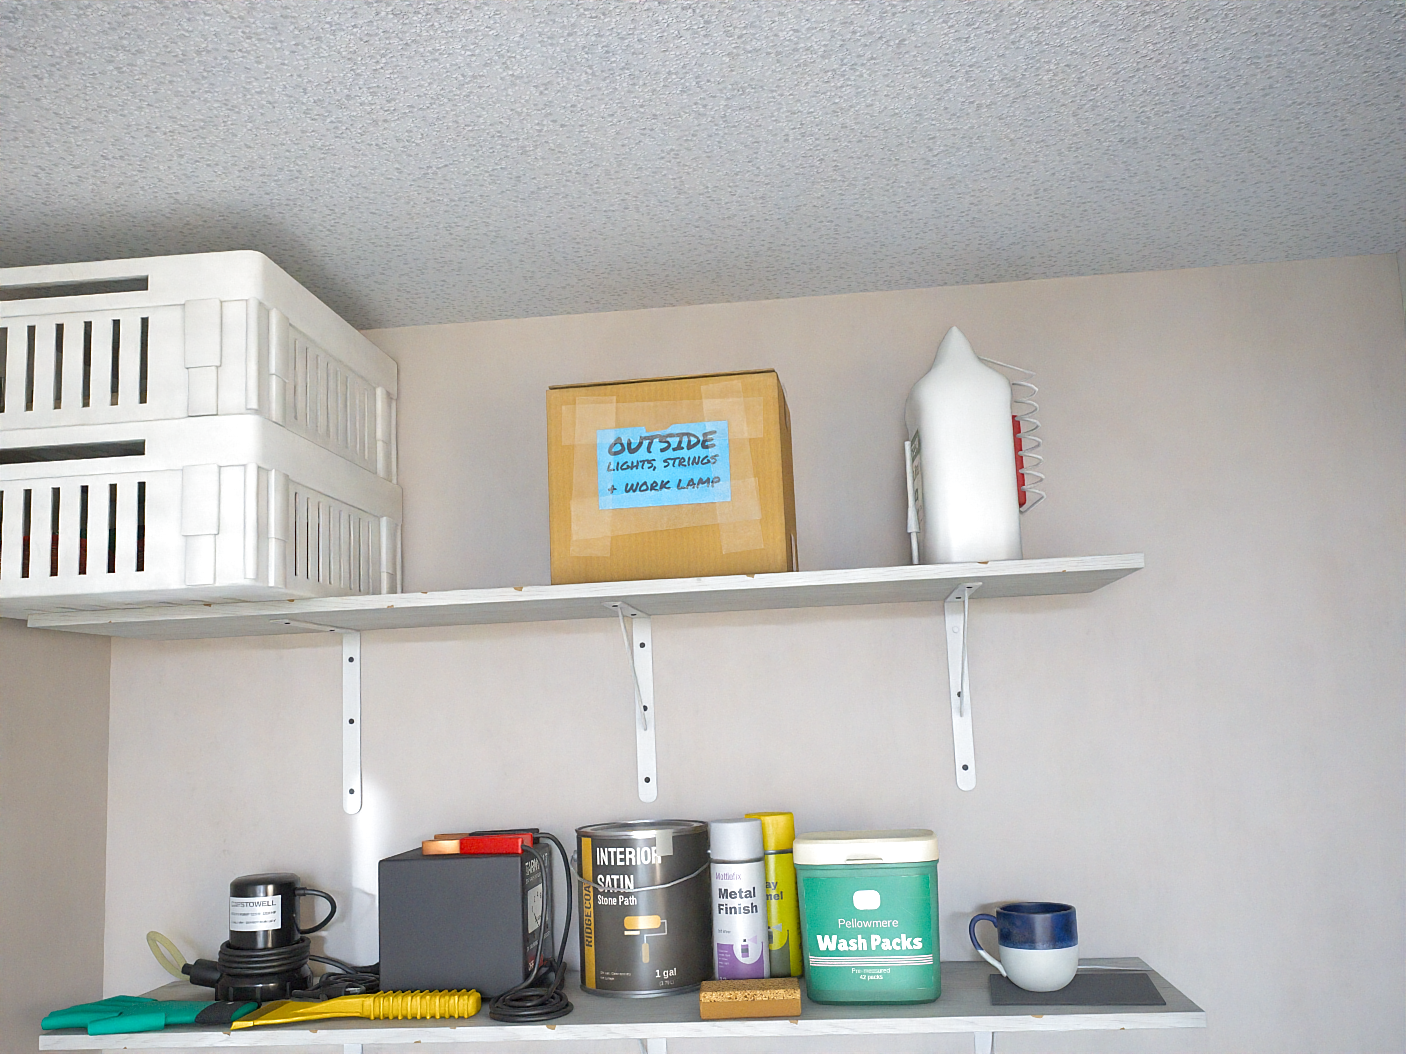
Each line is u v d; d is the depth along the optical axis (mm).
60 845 1654
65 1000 1646
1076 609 1665
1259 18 1085
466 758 1722
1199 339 1696
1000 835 1637
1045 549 1680
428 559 1765
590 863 1531
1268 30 1105
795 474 1728
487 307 1746
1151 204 1484
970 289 1738
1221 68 1169
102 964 1732
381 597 1454
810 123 1242
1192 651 1643
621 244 1536
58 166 1264
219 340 1338
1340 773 1604
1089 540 1675
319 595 1475
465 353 1800
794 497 1656
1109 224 1541
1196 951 1593
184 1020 1428
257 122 1191
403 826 1718
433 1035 1381
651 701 1700
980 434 1457
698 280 1675
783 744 1681
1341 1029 1564
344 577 1554
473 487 1772
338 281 1620
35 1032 1582
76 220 1396
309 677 1760
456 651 1743
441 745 1728
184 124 1189
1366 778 1600
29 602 1380
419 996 1427
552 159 1297
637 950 1491
